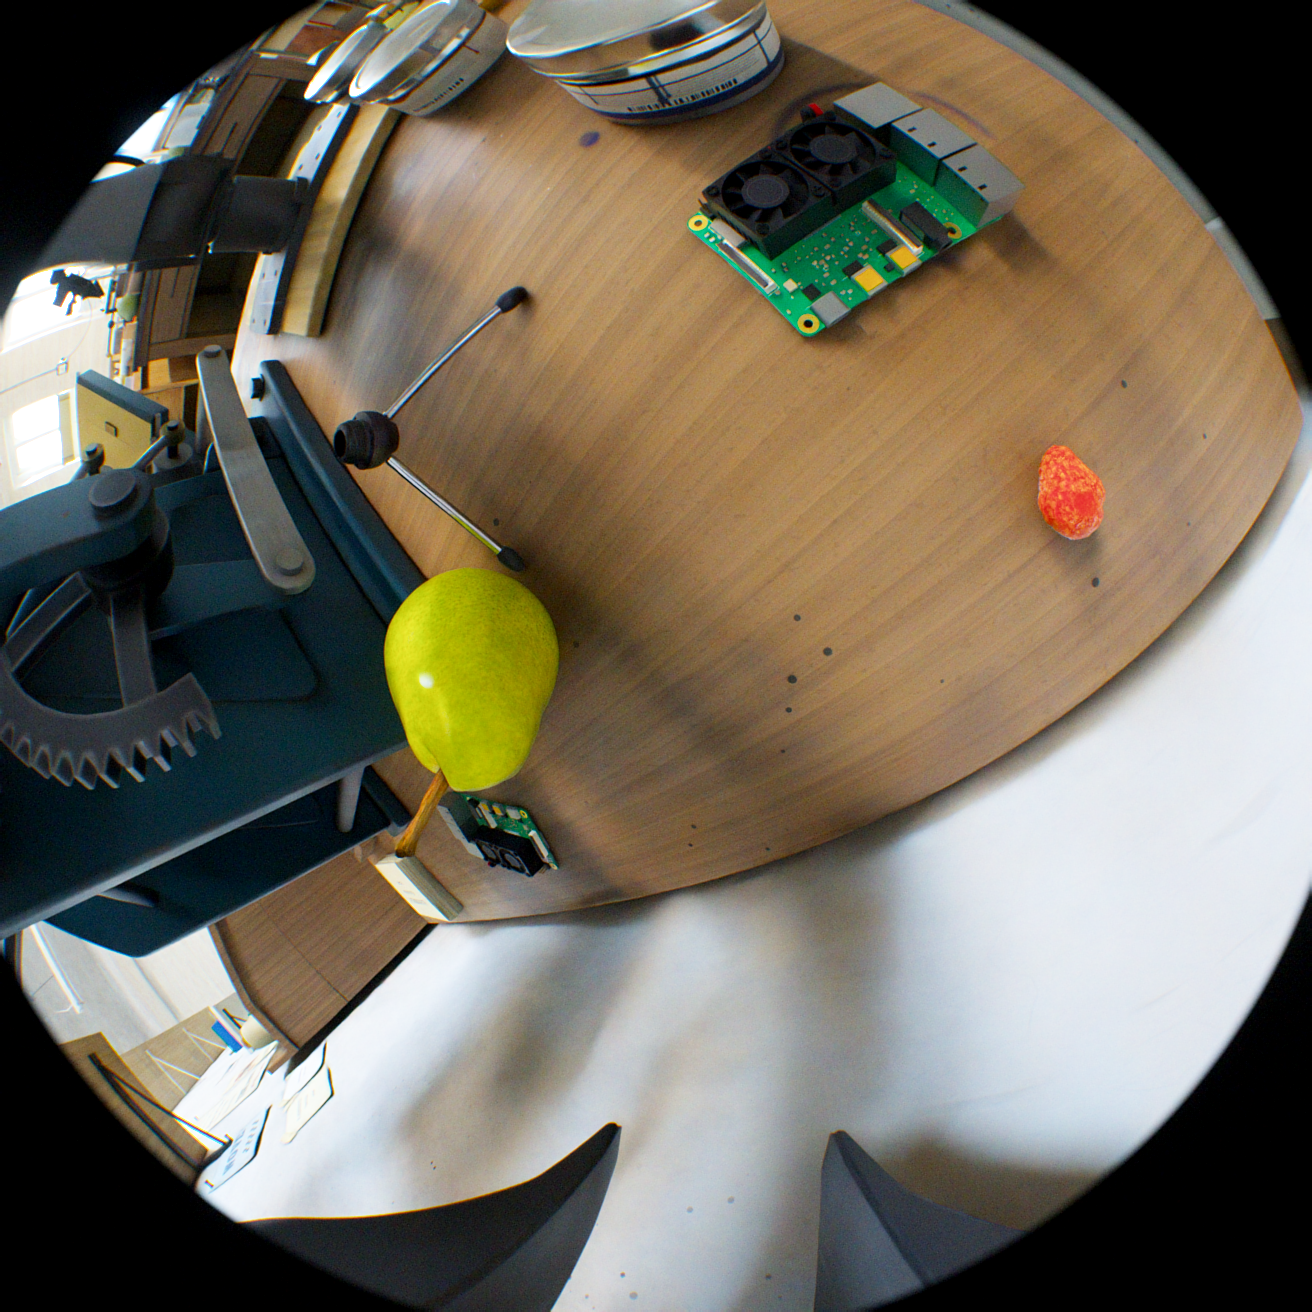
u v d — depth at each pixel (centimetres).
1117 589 7.4
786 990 12.0
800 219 6.8
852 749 13.6
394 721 17.5
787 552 12.2
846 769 14.0
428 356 15.0
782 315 9.4
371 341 16.1
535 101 7.5
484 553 17.7
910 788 13.1
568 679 18.3
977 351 7.4
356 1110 14.6
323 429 20.4
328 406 19.5
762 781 15.9
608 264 10.6
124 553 6.4
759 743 15.3
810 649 13.1
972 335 7.2
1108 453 6.3
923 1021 7.0
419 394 16.0
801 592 12.5
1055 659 9.2
